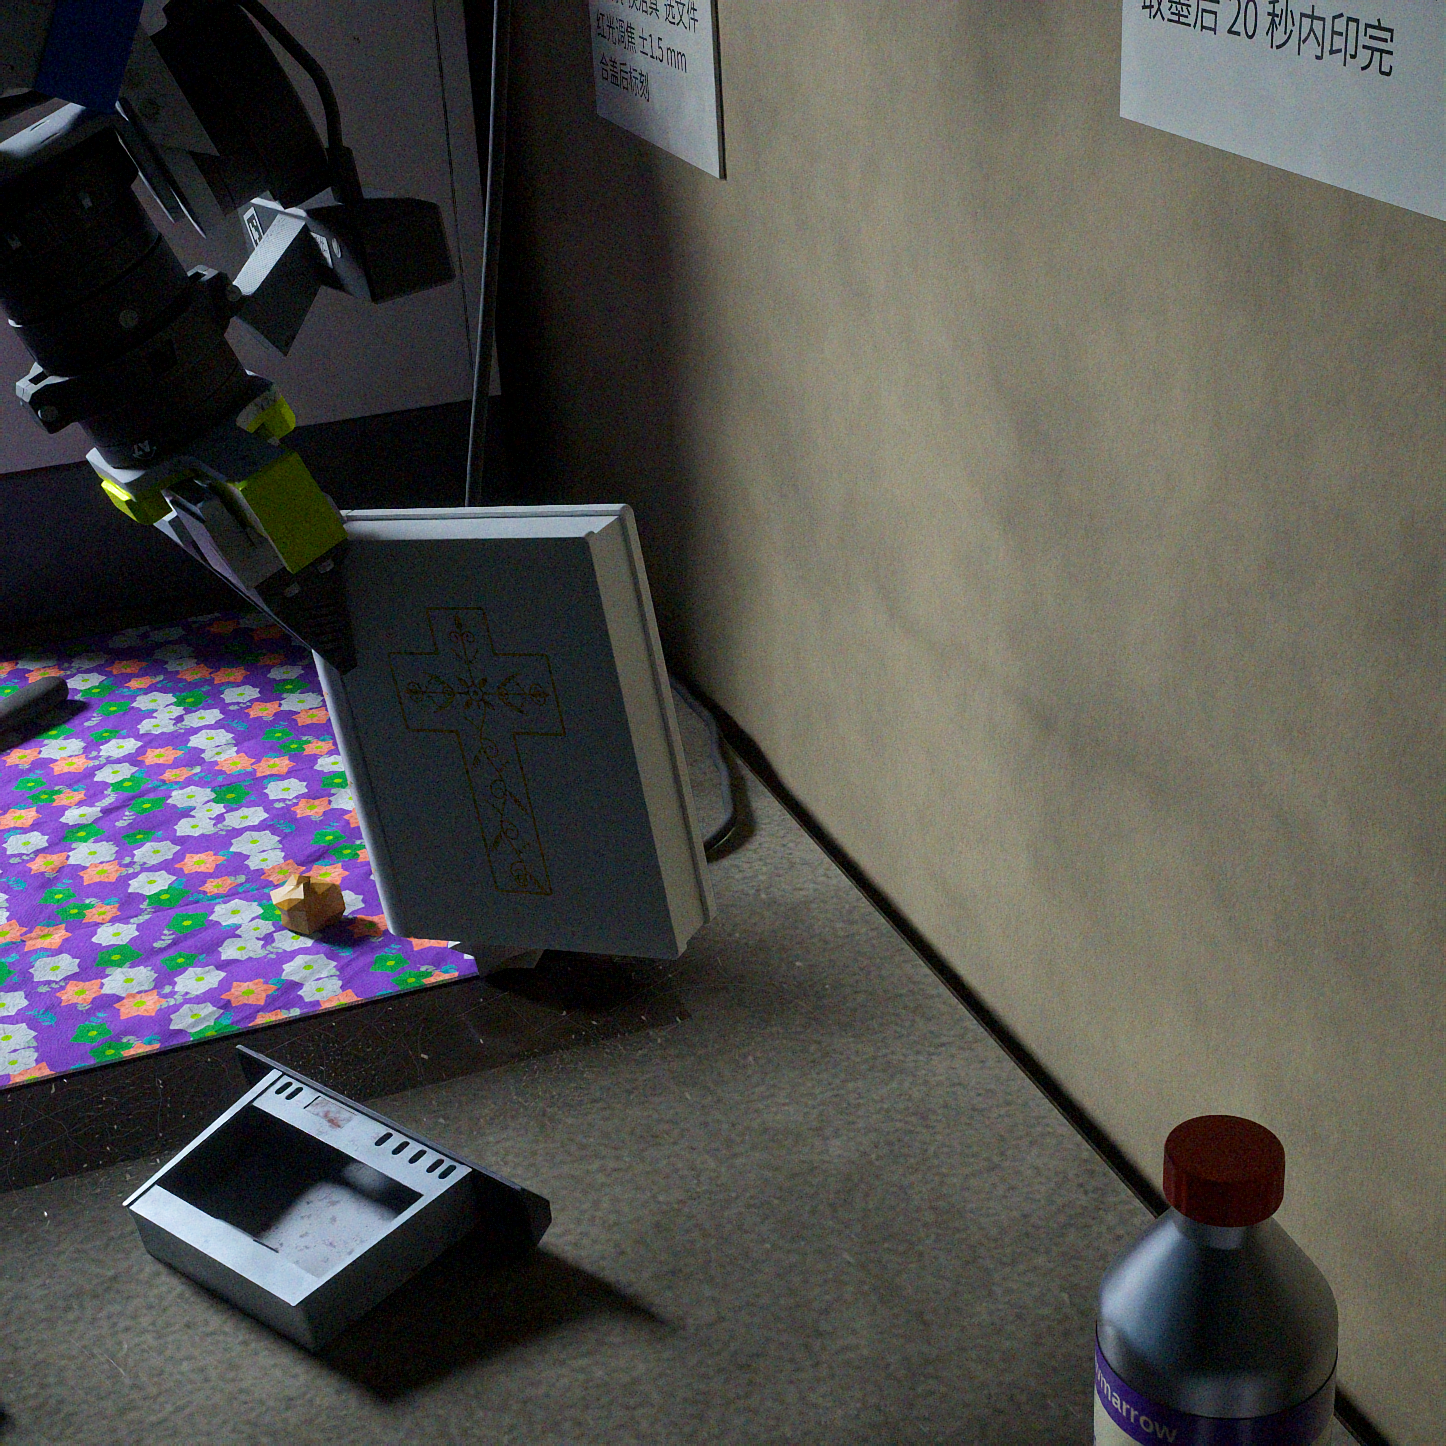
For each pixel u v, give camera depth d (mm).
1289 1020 850
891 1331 882
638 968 1129
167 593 1588
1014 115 911
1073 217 882
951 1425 835
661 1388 860
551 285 1593
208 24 724
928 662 1101
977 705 1057
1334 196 723
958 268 985
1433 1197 784
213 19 725
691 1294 907
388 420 1597
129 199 735
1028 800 1026
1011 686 1019
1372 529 739
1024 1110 1006
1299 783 811
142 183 1476
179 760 1363
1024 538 977
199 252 1506
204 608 1581
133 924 1190
